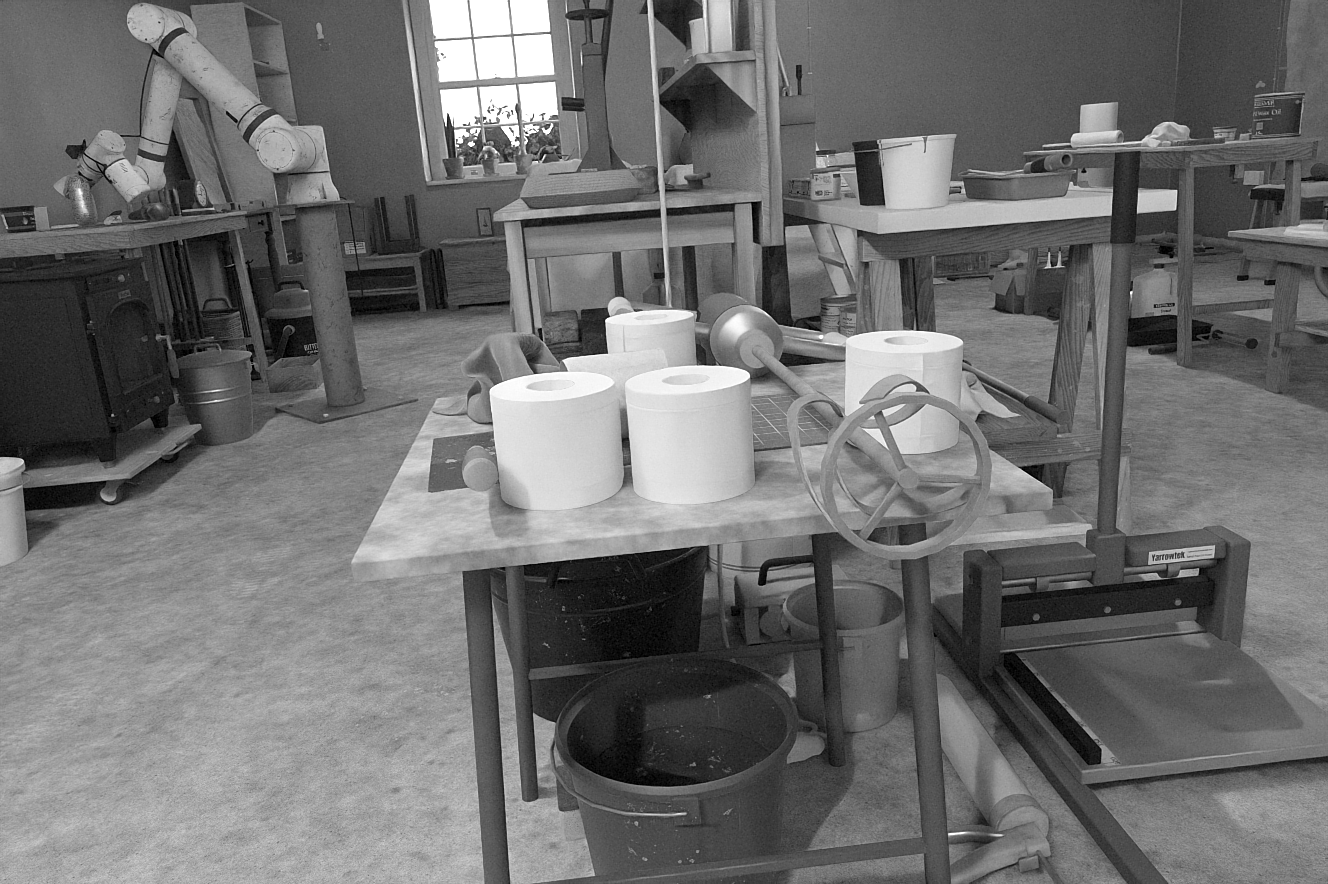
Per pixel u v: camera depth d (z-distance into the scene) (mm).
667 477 852
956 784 1408
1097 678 1538
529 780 1427
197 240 5166
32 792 1554
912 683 946
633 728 1304
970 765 1355
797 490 869
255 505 2887
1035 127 7232
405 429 3636
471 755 1566
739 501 853
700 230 2258
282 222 6871
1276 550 2089
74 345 2851
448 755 1570
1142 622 1642
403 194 6983
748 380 864
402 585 2241
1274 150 3552
